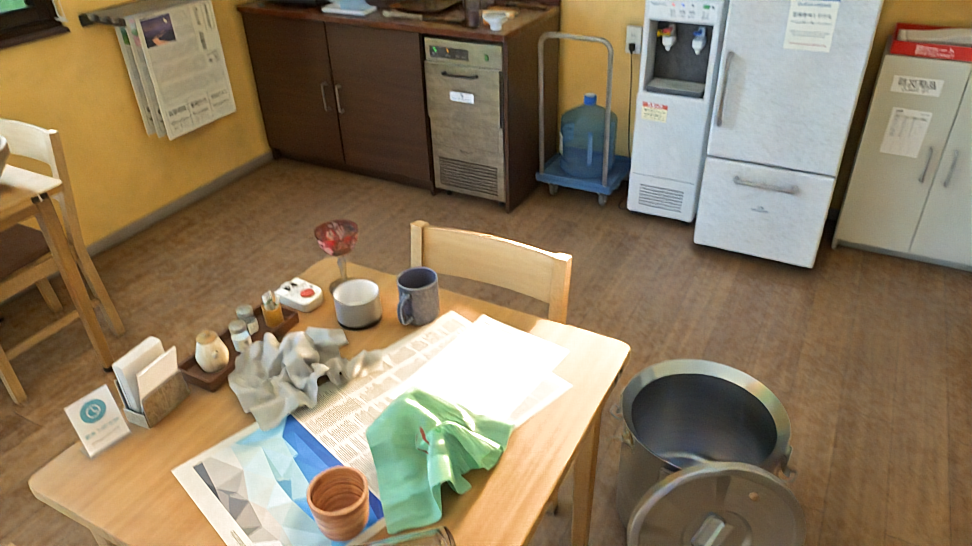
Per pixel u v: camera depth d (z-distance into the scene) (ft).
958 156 8.613
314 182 12.271
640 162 10.437
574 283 9.423
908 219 9.245
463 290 9.355
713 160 9.159
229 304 9.231
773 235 9.275
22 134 7.715
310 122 12.125
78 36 9.436
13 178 7.074
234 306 9.189
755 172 8.974
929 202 9.024
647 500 5.175
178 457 3.894
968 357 7.958
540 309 8.950
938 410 7.279
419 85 10.668
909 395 7.475
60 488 3.734
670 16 9.208
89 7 9.475
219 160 12.074
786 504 5.180
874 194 9.292
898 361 7.933
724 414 6.307
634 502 5.844
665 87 9.748
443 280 9.570
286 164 12.947
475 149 10.846
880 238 9.535
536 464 3.783
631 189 10.729
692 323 8.621
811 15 7.806
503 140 10.525
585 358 4.505
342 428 4.043
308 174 12.555
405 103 10.961
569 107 11.851
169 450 3.940
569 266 5.074
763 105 8.523
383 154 11.697
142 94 10.218
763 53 8.234
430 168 11.418
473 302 5.057
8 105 8.859
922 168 8.867
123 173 10.509
